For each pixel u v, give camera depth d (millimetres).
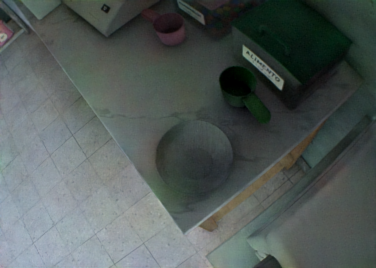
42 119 1814
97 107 680
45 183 1708
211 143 569
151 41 676
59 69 1865
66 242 1595
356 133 578
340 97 515
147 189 1515
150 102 642
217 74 609
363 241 239
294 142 534
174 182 569
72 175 1661
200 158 580
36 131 1810
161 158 569
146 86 653
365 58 452
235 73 561
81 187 1629
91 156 1647
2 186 1817
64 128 1743
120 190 1557
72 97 1774
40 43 2002
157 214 1476
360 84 504
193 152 586
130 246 1485
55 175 1697
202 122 540
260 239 348
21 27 1971
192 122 547
